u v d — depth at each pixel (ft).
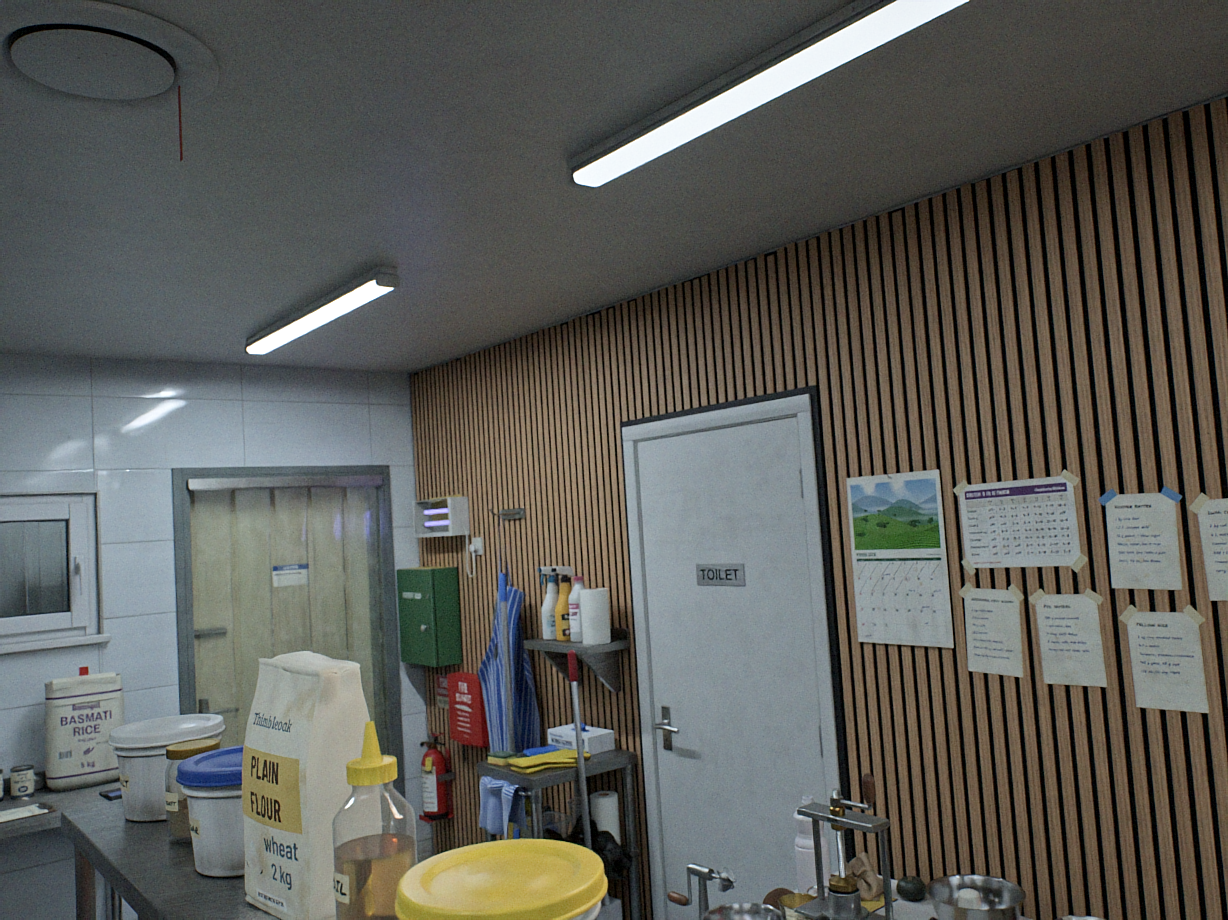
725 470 10.458
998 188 7.996
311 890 3.027
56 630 12.682
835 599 9.360
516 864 2.401
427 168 7.148
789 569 9.775
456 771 14.962
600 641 11.462
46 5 4.646
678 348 11.026
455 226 8.541
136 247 8.562
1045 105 6.713
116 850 3.992
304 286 10.220
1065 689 7.608
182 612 13.536
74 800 11.541
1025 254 7.835
